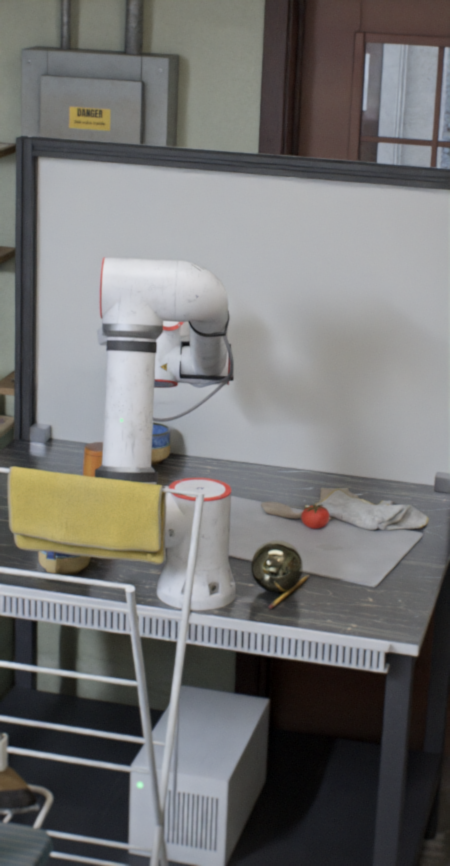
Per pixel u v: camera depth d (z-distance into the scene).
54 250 3.797
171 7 3.794
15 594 2.899
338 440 3.736
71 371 3.860
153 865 2.782
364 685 4.226
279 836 3.438
